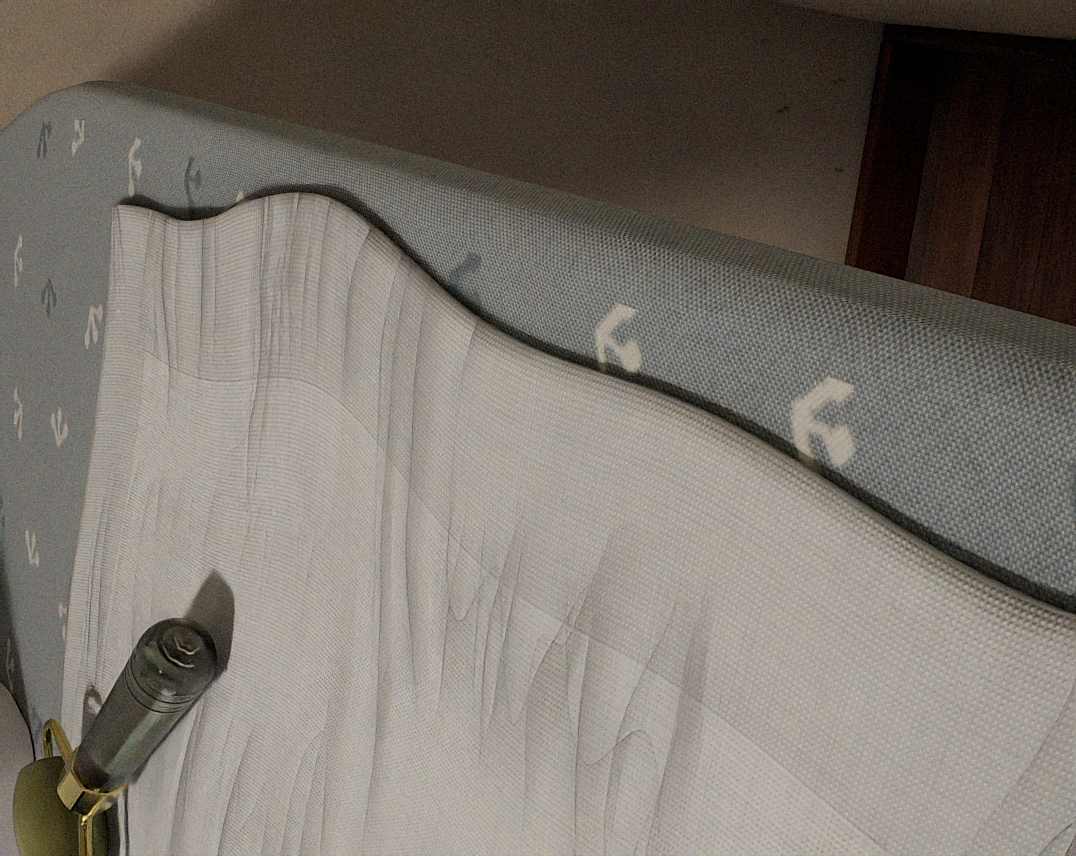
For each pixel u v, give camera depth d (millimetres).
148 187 470
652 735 257
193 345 430
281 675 383
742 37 1286
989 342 205
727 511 240
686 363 252
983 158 1348
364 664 345
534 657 287
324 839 363
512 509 292
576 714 276
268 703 390
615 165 1254
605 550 267
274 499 386
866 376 219
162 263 445
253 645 397
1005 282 1328
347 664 352
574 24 1204
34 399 577
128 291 478
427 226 324
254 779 397
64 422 544
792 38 1313
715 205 1314
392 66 1136
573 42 1207
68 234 541
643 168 1268
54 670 556
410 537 326
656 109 1261
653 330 260
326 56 1108
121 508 485
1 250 621
